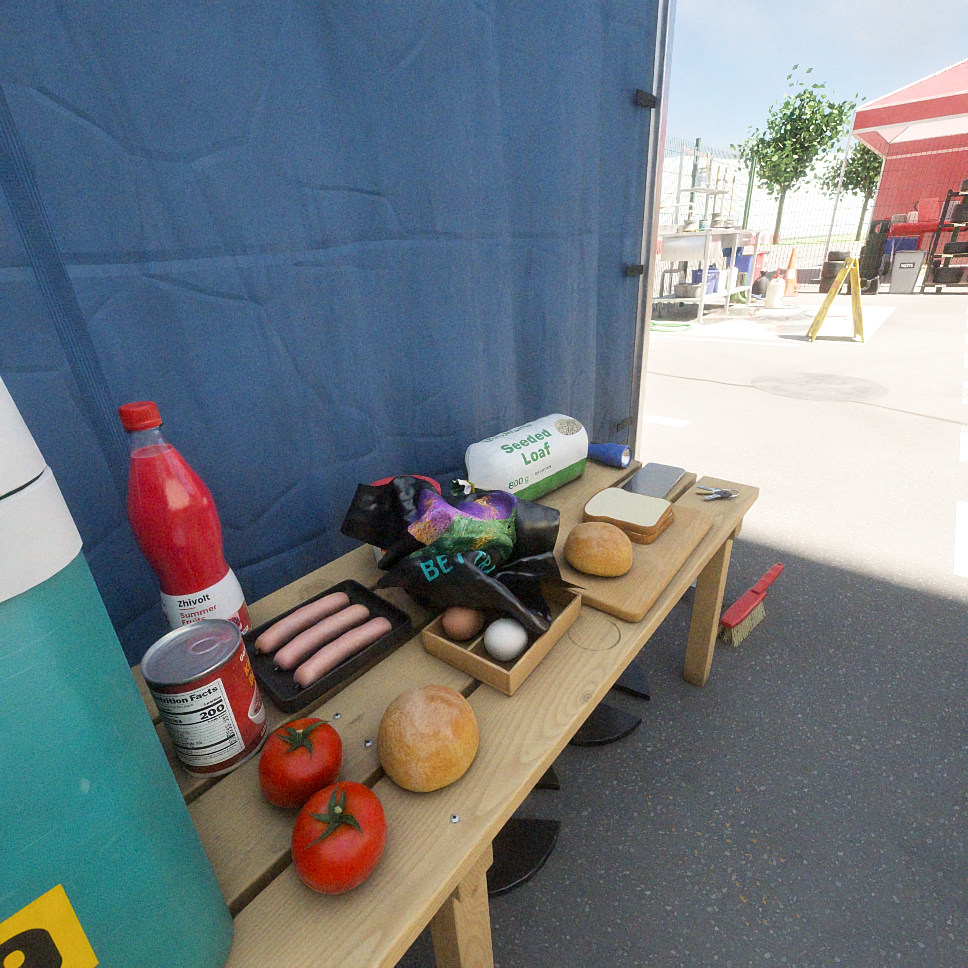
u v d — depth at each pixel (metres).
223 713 0.423
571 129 1.052
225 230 0.611
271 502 0.736
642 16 1.142
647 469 0.963
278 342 0.692
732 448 2.121
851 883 0.688
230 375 0.654
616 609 0.595
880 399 2.629
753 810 0.782
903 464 1.895
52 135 0.489
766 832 0.752
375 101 0.736
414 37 0.745
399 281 0.847
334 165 0.723
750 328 4.824
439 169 0.828
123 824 0.241
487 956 0.486
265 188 0.638
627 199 1.285
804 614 1.178
